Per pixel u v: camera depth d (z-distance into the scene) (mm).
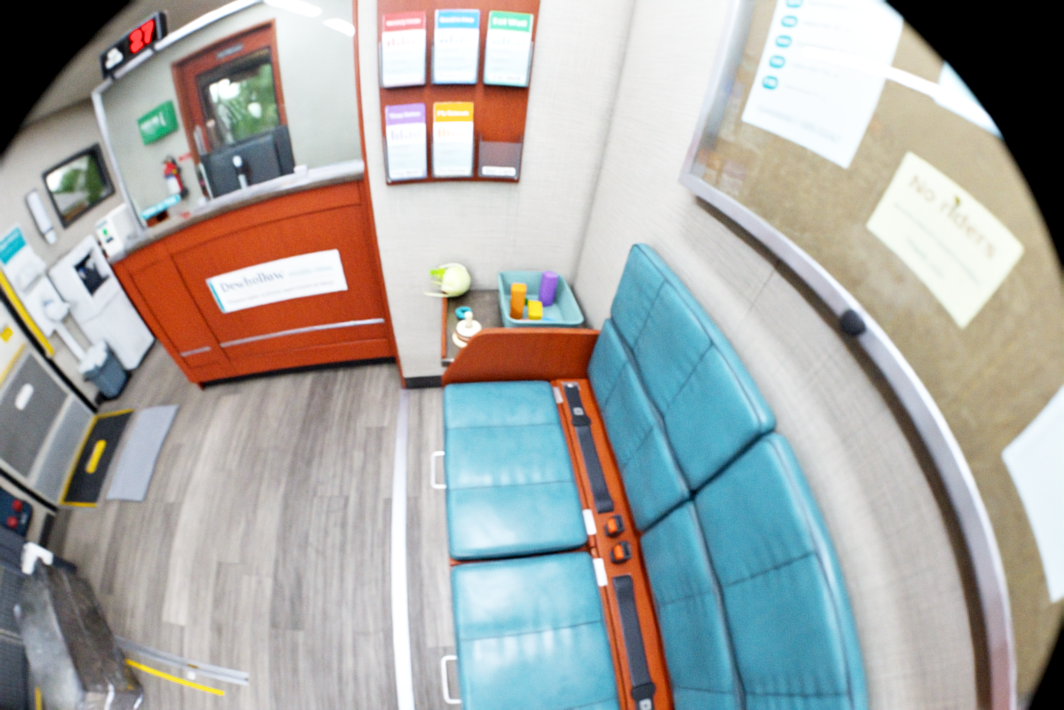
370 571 1085
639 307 638
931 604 131
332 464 1293
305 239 947
